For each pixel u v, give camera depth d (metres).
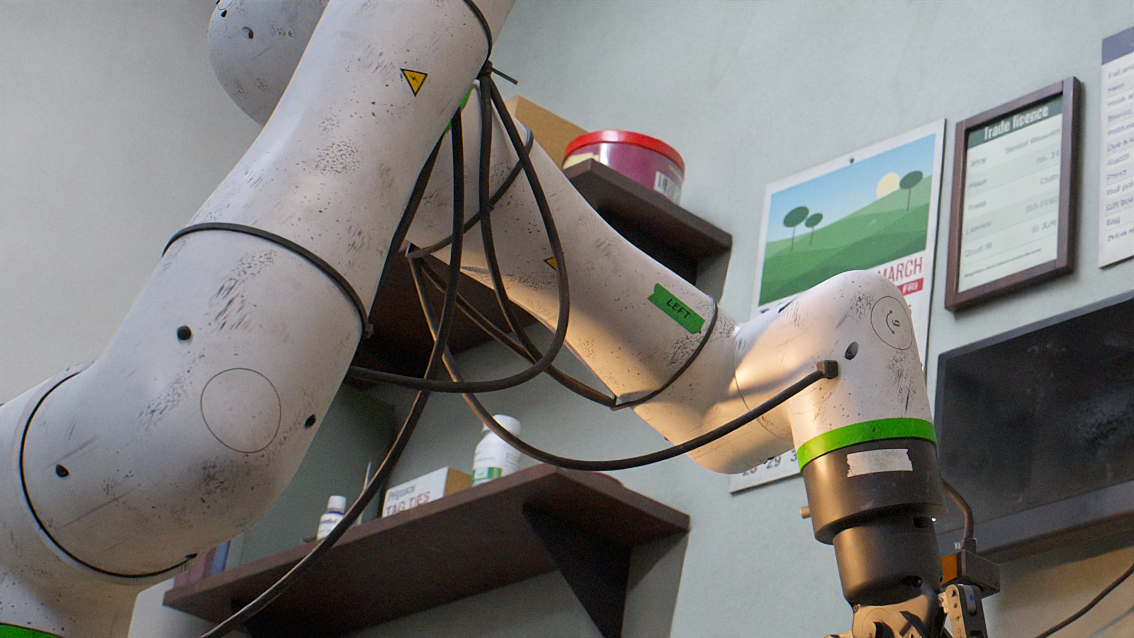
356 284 1.504
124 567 1.459
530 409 3.387
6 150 3.434
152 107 3.639
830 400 1.874
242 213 1.481
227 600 3.339
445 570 3.219
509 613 3.237
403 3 1.607
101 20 3.613
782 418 1.930
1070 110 2.928
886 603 1.865
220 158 3.708
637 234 3.206
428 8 1.613
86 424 1.405
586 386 1.957
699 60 3.467
